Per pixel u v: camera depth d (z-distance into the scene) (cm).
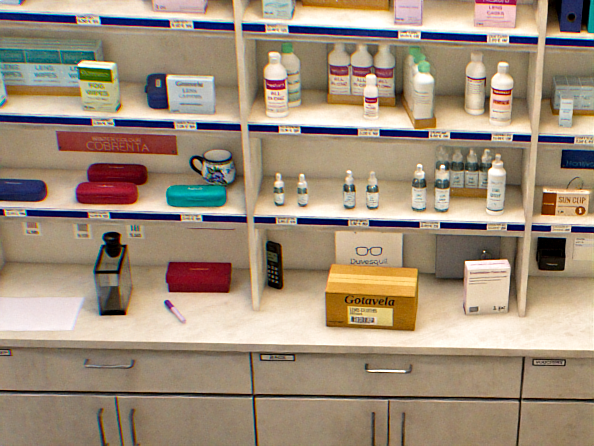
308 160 377.5
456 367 373.8
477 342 371.5
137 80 359.7
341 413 379.7
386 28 331.9
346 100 357.5
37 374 363.4
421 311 383.1
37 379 364.4
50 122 338.7
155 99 343.3
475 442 389.9
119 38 352.6
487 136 351.1
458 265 393.5
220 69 359.8
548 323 383.1
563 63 367.1
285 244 392.5
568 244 400.6
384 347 366.4
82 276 384.7
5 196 352.8
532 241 399.0
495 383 378.2
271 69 340.0
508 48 337.9
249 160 349.3
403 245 396.0
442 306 386.4
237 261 394.5
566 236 371.2
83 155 370.9
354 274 374.5
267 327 369.5
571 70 368.5
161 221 357.1
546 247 398.5
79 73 335.5
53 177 368.0
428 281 397.9
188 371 367.0
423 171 382.5
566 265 404.8
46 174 369.2
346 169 380.1
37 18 323.0
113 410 372.5
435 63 364.0
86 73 335.5
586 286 402.9
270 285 386.9
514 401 383.0
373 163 379.8
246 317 373.0
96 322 364.8
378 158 379.0
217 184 367.1
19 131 365.2
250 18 330.1
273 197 368.3
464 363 373.3
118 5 330.5
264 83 343.1
